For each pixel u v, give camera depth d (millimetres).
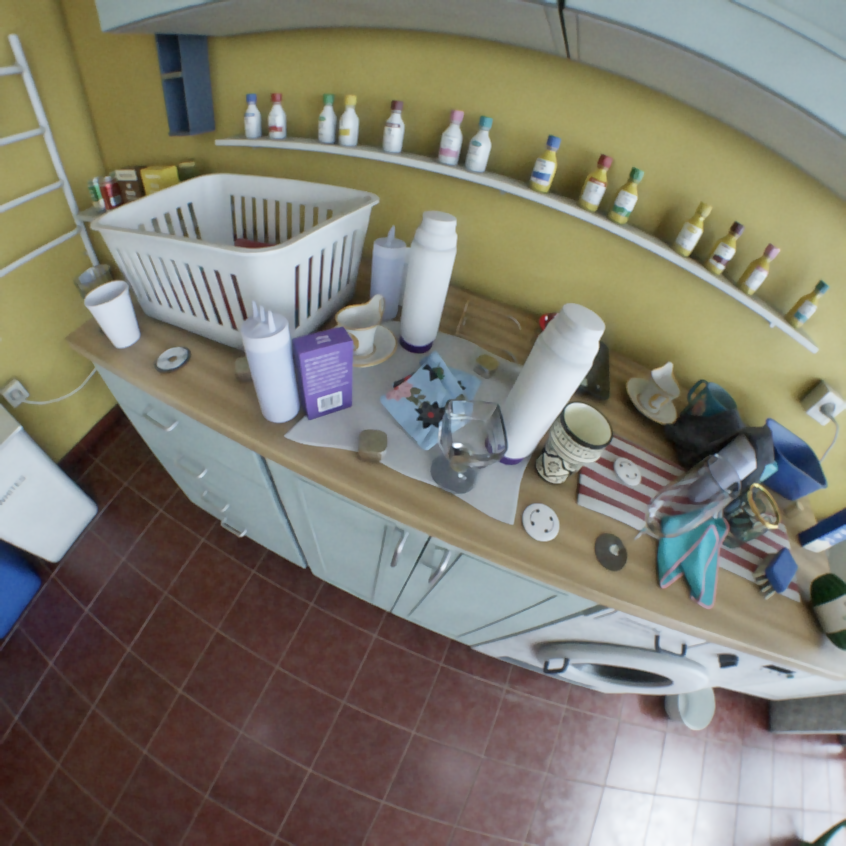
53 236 812
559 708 1030
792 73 148
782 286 478
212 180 624
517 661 1040
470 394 590
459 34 402
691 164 425
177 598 1065
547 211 612
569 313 331
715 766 871
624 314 701
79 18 441
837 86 134
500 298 807
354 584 986
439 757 903
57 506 958
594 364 689
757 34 141
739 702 1034
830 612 371
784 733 893
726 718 993
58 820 516
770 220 414
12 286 749
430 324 581
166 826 614
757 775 827
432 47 437
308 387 457
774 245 439
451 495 473
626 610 422
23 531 827
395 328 675
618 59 294
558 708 1030
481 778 869
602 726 991
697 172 430
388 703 993
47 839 471
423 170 639
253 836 662
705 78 224
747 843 661
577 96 427
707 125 365
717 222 472
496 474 504
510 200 625
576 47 308
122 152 787
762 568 447
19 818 474
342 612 1156
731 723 978
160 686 875
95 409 1308
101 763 668
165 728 799
